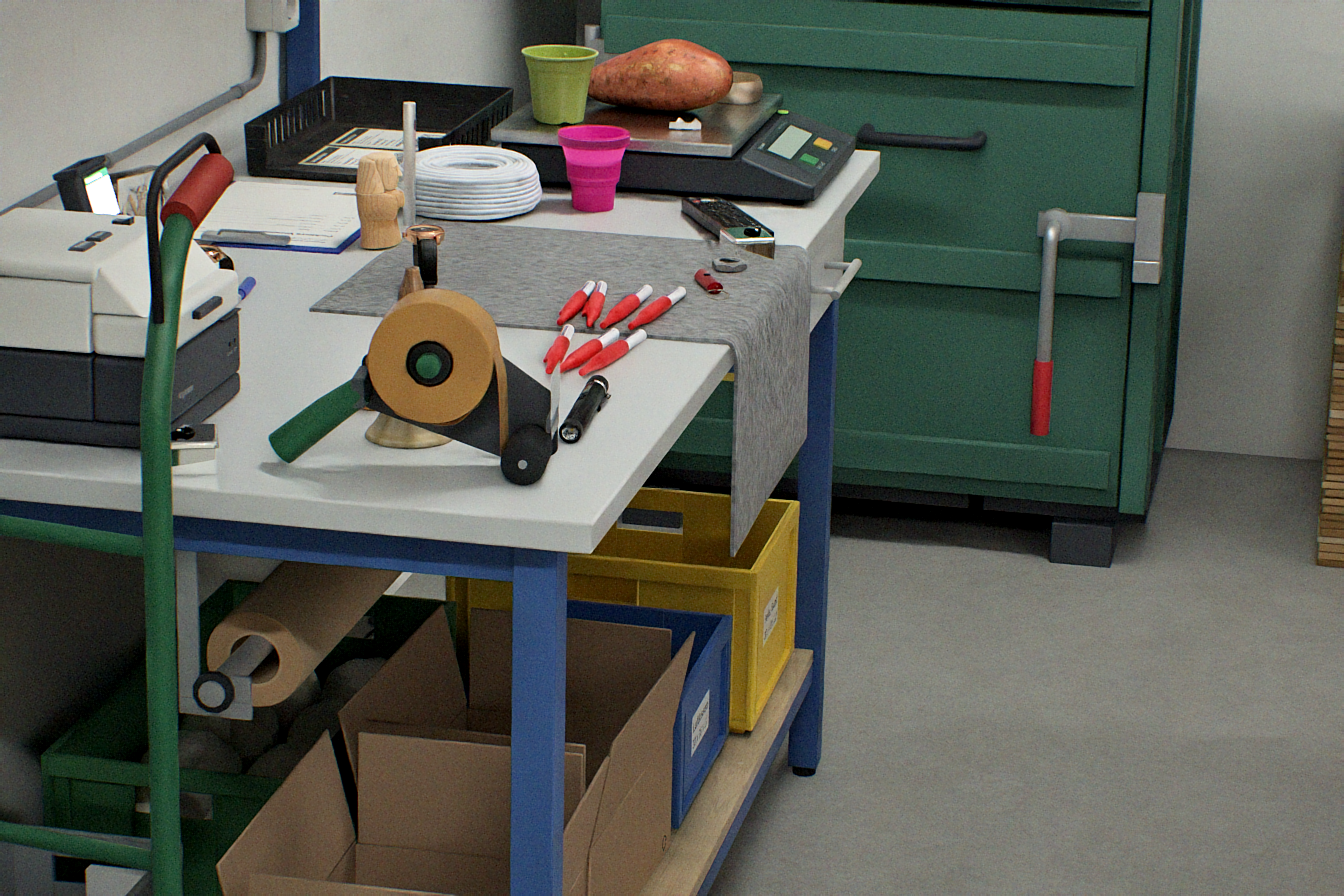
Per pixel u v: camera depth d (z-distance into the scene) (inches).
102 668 153.31
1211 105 227.01
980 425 207.92
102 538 104.95
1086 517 209.61
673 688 142.72
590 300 133.72
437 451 115.55
